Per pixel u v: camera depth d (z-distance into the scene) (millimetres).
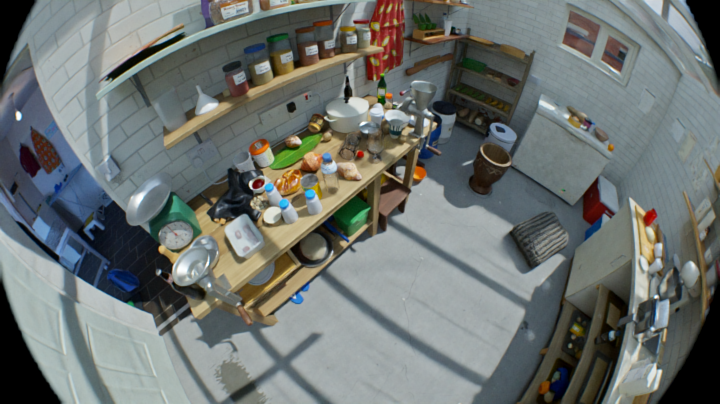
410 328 1258
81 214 1523
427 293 1419
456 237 1712
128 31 360
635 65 785
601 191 1471
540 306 1202
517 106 2298
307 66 927
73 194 1428
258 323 1272
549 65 1686
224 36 683
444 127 2343
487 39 2073
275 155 1136
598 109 1442
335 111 1185
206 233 810
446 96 2615
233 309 838
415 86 1052
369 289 1465
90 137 404
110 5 231
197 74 690
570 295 1044
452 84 2725
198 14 543
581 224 1635
